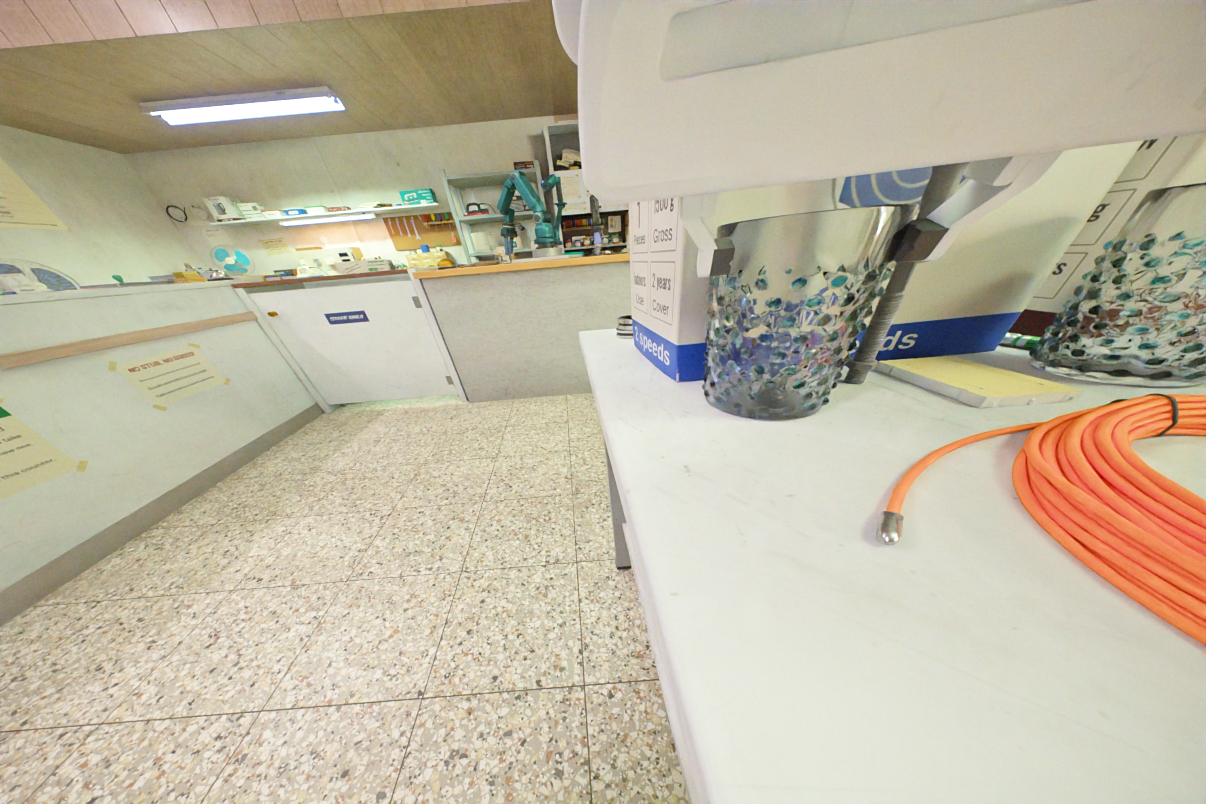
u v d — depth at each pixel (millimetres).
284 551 1009
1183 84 96
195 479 1315
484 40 1896
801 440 188
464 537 1004
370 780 537
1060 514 121
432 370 1899
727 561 120
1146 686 79
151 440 1200
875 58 98
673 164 126
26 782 568
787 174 125
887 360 269
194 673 709
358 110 2572
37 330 979
